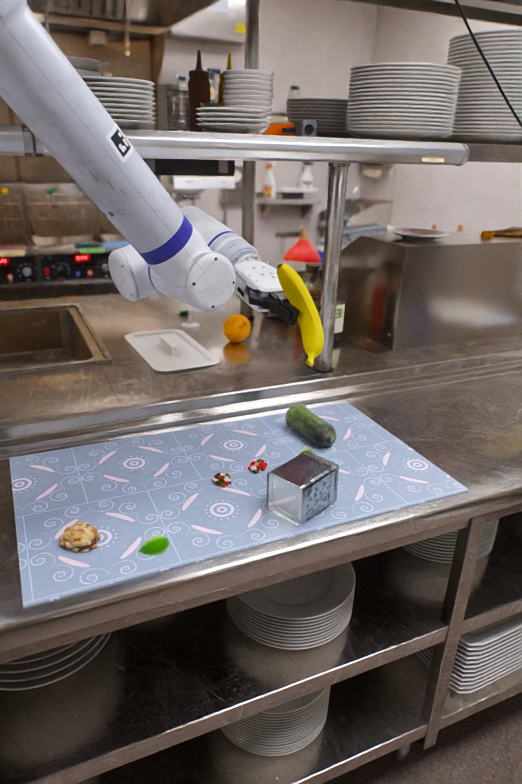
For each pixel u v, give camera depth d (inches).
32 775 34.88
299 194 165.65
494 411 53.92
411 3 68.20
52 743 36.76
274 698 40.93
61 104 29.01
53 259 116.51
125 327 68.20
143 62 143.13
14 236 121.89
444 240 63.89
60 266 117.29
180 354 59.78
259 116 45.50
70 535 33.48
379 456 45.05
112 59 140.15
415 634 45.97
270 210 171.63
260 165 165.24
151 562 32.86
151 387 51.70
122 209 33.30
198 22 138.13
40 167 142.51
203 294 37.69
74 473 41.40
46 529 35.35
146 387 51.66
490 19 73.20
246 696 40.33
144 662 42.71
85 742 36.89
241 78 50.26
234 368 56.74
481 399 56.46
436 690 49.49
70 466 42.27
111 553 33.48
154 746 37.65
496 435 49.33
